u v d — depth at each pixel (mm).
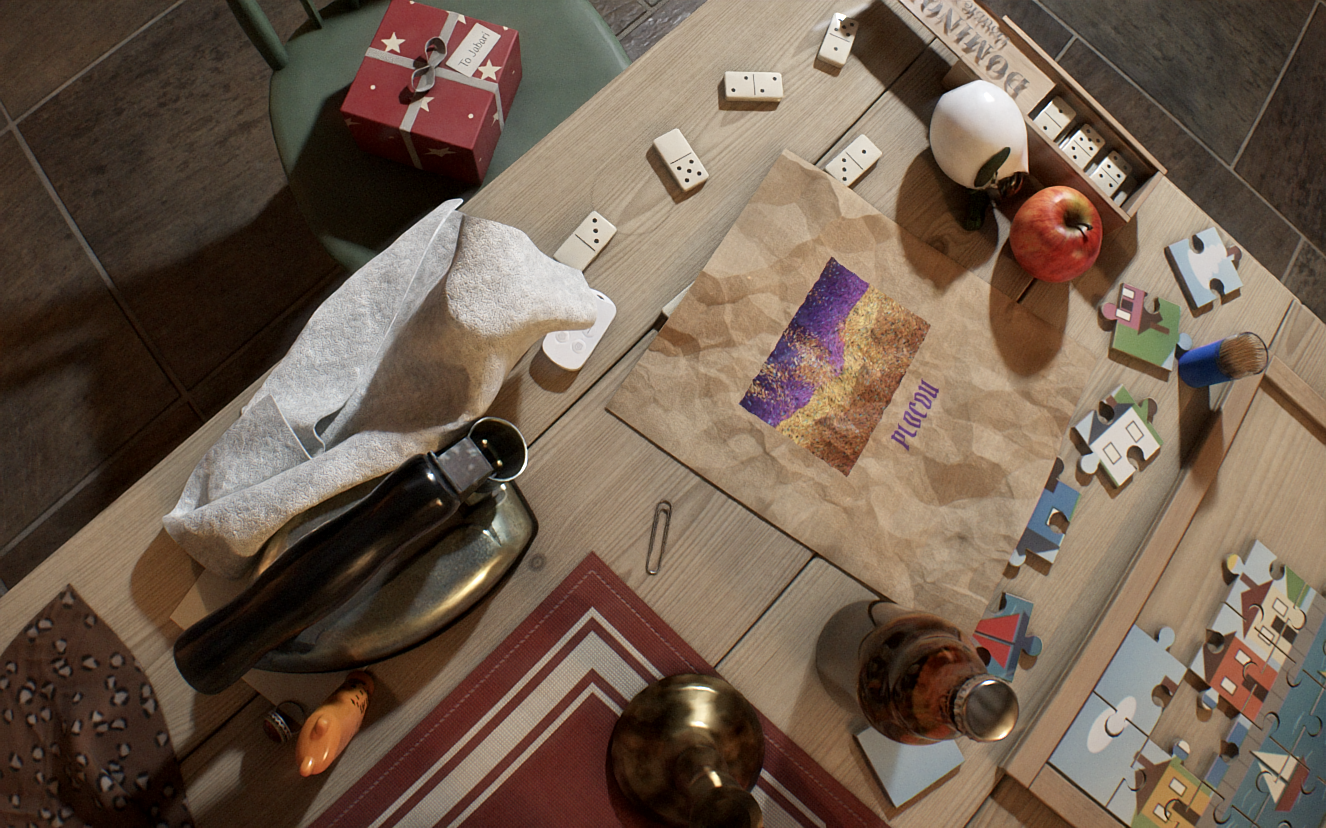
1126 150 677
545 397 586
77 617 481
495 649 505
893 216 671
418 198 965
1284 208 1556
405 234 639
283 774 456
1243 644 522
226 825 436
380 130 898
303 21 1556
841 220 658
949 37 706
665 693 490
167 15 1536
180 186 1390
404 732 477
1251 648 520
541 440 572
